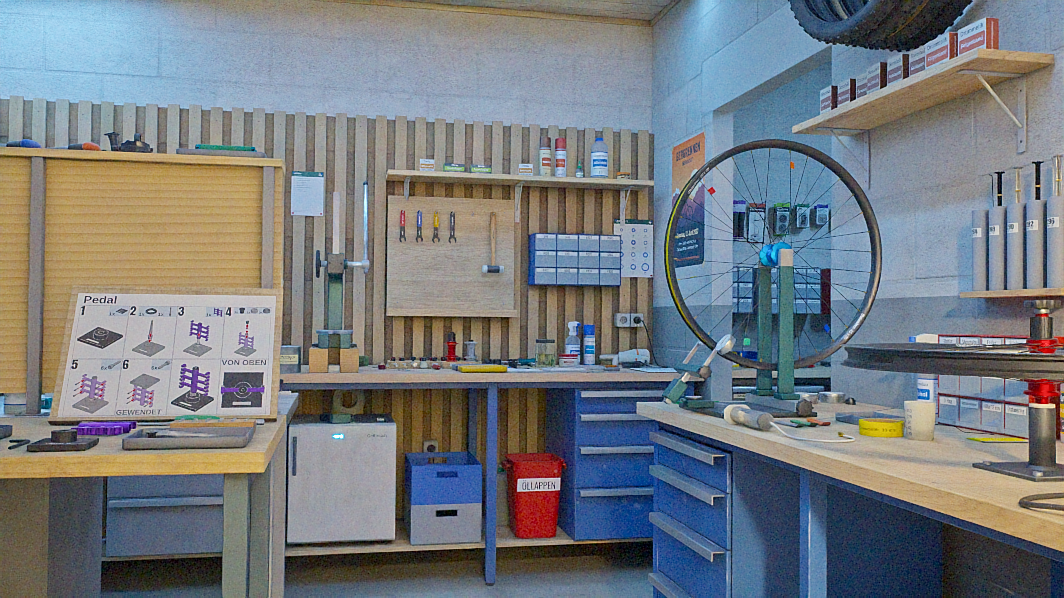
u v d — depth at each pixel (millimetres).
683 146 4367
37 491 2106
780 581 2257
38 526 2105
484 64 4644
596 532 3986
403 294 4446
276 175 2195
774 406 2486
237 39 4399
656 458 2737
